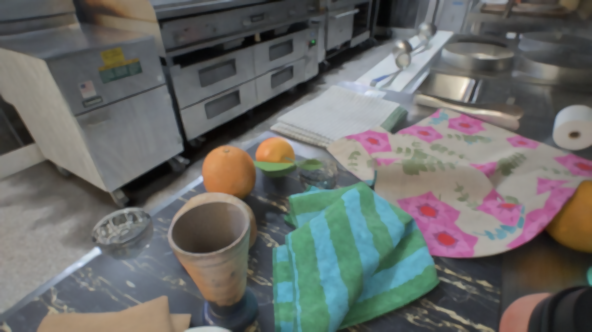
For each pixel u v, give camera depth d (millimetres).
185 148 2350
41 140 1820
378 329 289
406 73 1068
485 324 292
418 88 968
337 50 4064
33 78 1409
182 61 2016
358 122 622
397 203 432
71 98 1356
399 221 370
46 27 1772
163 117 1793
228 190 398
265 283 330
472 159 528
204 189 465
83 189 1943
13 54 1390
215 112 2262
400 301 306
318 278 306
